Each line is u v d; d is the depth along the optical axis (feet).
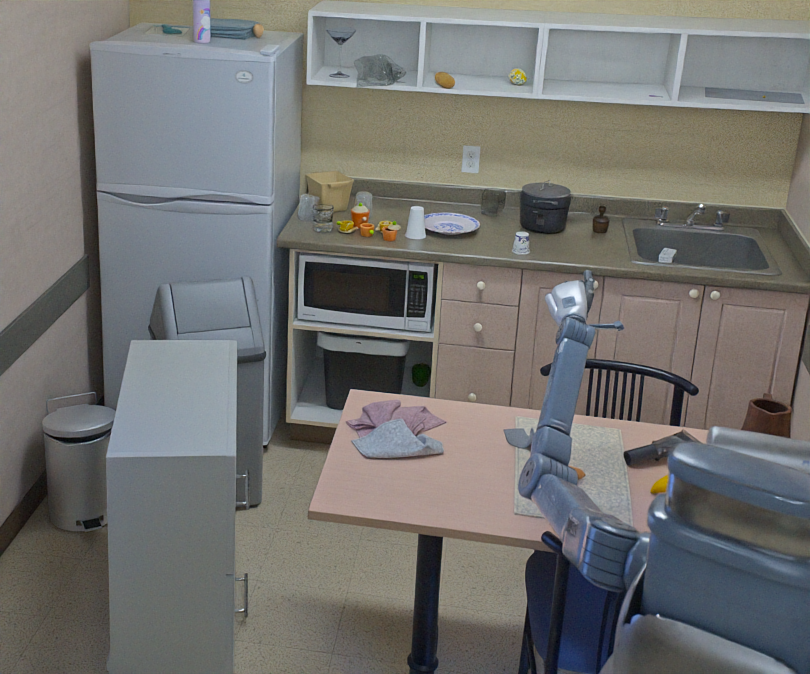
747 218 15.452
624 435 11.348
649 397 14.438
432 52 15.427
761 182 15.335
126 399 11.458
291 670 11.631
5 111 12.367
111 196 14.512
